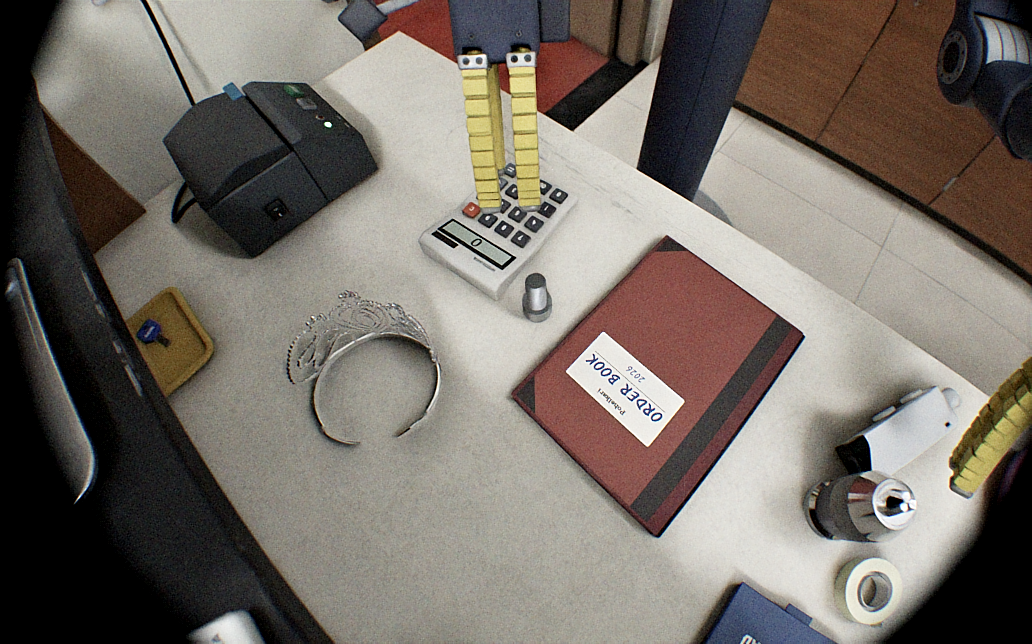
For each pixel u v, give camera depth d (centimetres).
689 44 72.0
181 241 53.7
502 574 35.3
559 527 37.1
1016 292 124.9
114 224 53.5
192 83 61.8
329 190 53.6
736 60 72.5
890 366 42.8
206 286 50.2
